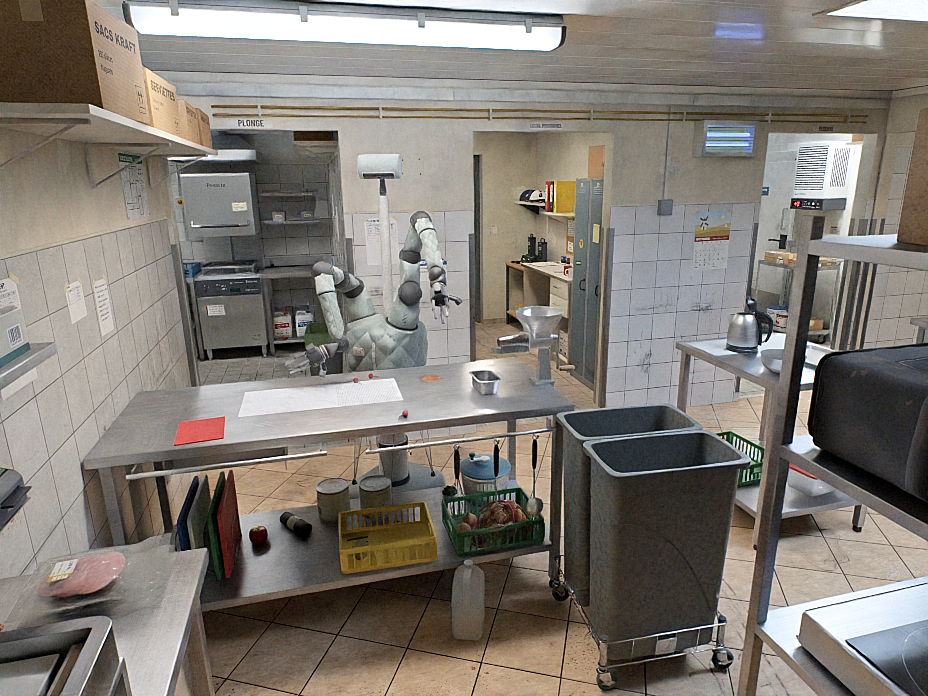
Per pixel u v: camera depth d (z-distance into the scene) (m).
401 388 2.631
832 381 1.022
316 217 6.766
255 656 2.316
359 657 2.304
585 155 5.989
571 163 6.319
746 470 3.134
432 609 2.557
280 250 6.763
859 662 1.018
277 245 6.741
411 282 2.876
